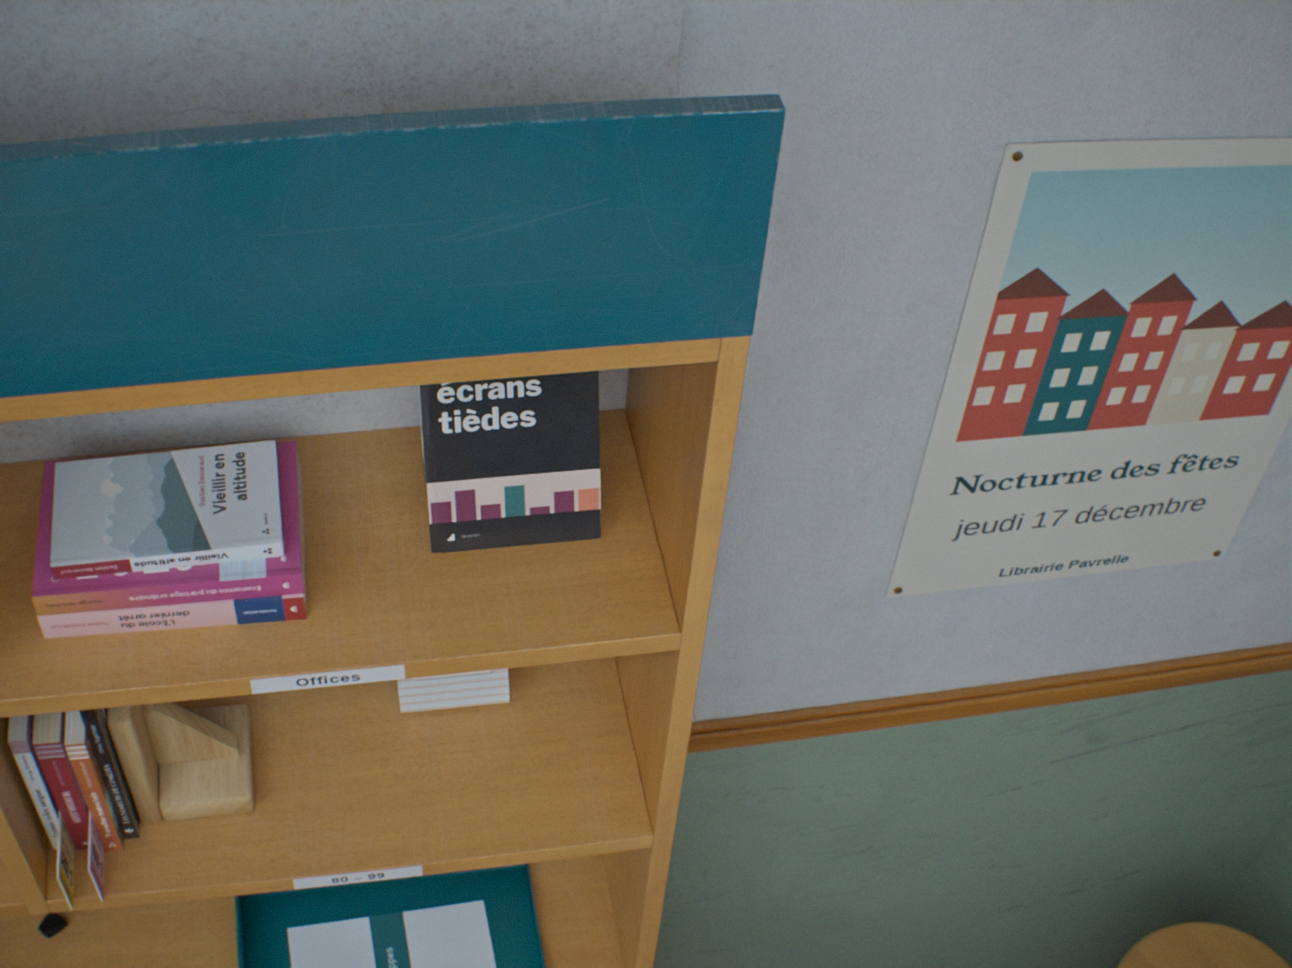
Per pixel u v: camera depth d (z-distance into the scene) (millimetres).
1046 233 1408
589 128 910
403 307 981
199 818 1493
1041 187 1366
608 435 1432
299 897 1843
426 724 1586
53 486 1275
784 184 1319
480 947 1815
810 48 1224
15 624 1243
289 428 1397
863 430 1561
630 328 1030
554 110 908
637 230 972
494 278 978
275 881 1457
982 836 2243
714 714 1877
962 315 1465
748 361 1463
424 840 1497
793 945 2388
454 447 1278
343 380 1021
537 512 1320
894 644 1842
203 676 1225
